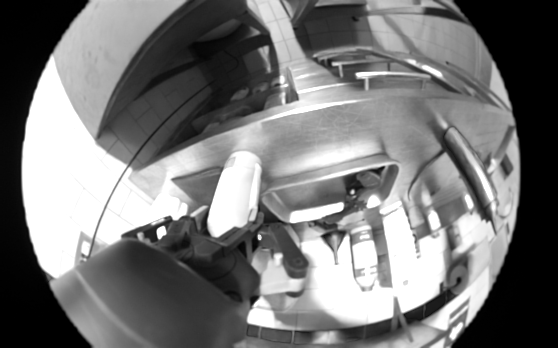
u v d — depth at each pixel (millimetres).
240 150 203
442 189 265
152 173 269
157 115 454
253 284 53
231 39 574
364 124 151
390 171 193
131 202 318
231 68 813
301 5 203
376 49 560
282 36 631
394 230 276
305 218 314
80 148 143
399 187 247
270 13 505
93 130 153
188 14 75
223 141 191
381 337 166
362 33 504
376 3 273
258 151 202
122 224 266
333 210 292
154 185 313
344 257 503
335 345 232
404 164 192
